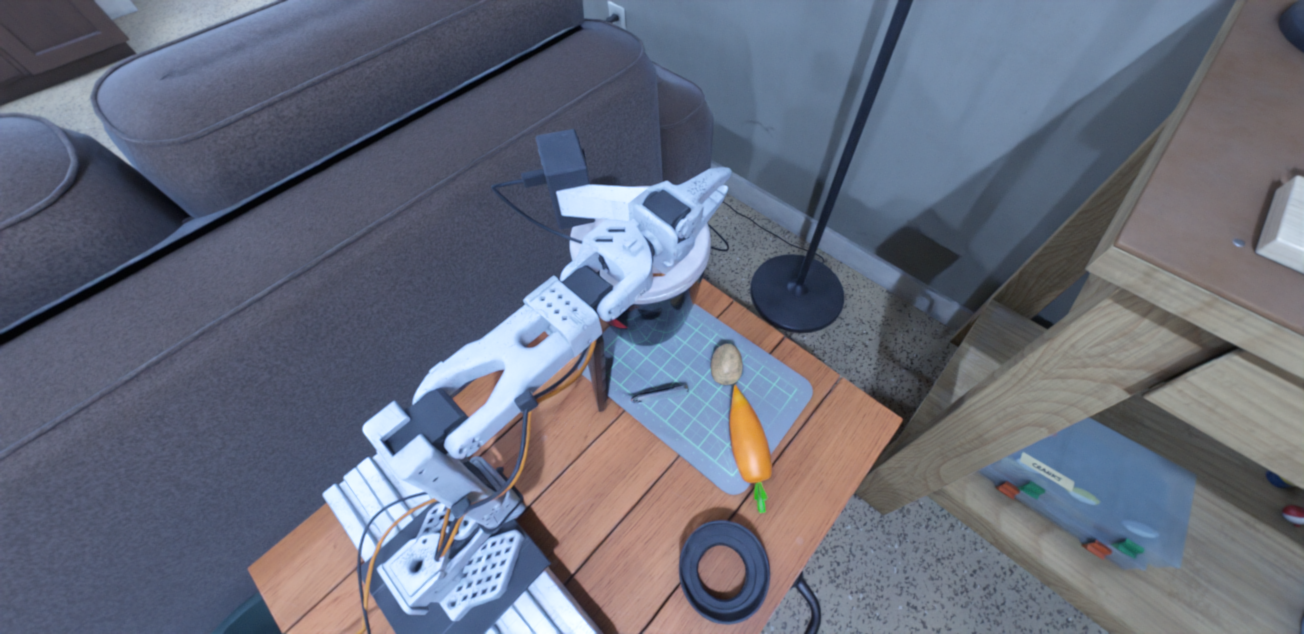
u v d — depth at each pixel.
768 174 1.491
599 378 0.537
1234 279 0.362
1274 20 0.555
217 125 0.529
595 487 0.570
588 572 0.522
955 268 1.244
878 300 1.419
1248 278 0.362
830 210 1.130
